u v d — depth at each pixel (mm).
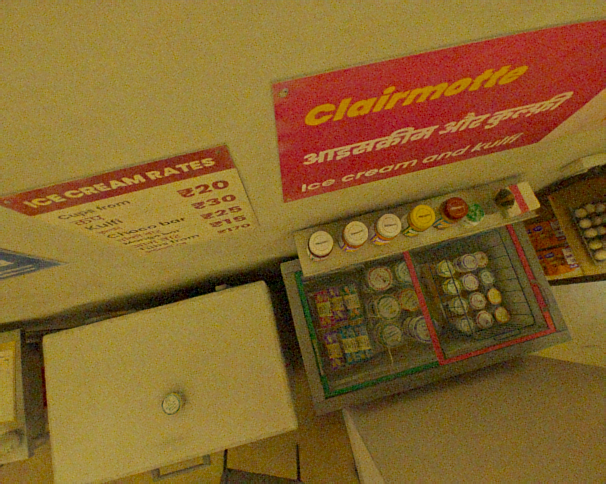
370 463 929
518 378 1156
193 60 295
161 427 1178
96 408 1191
